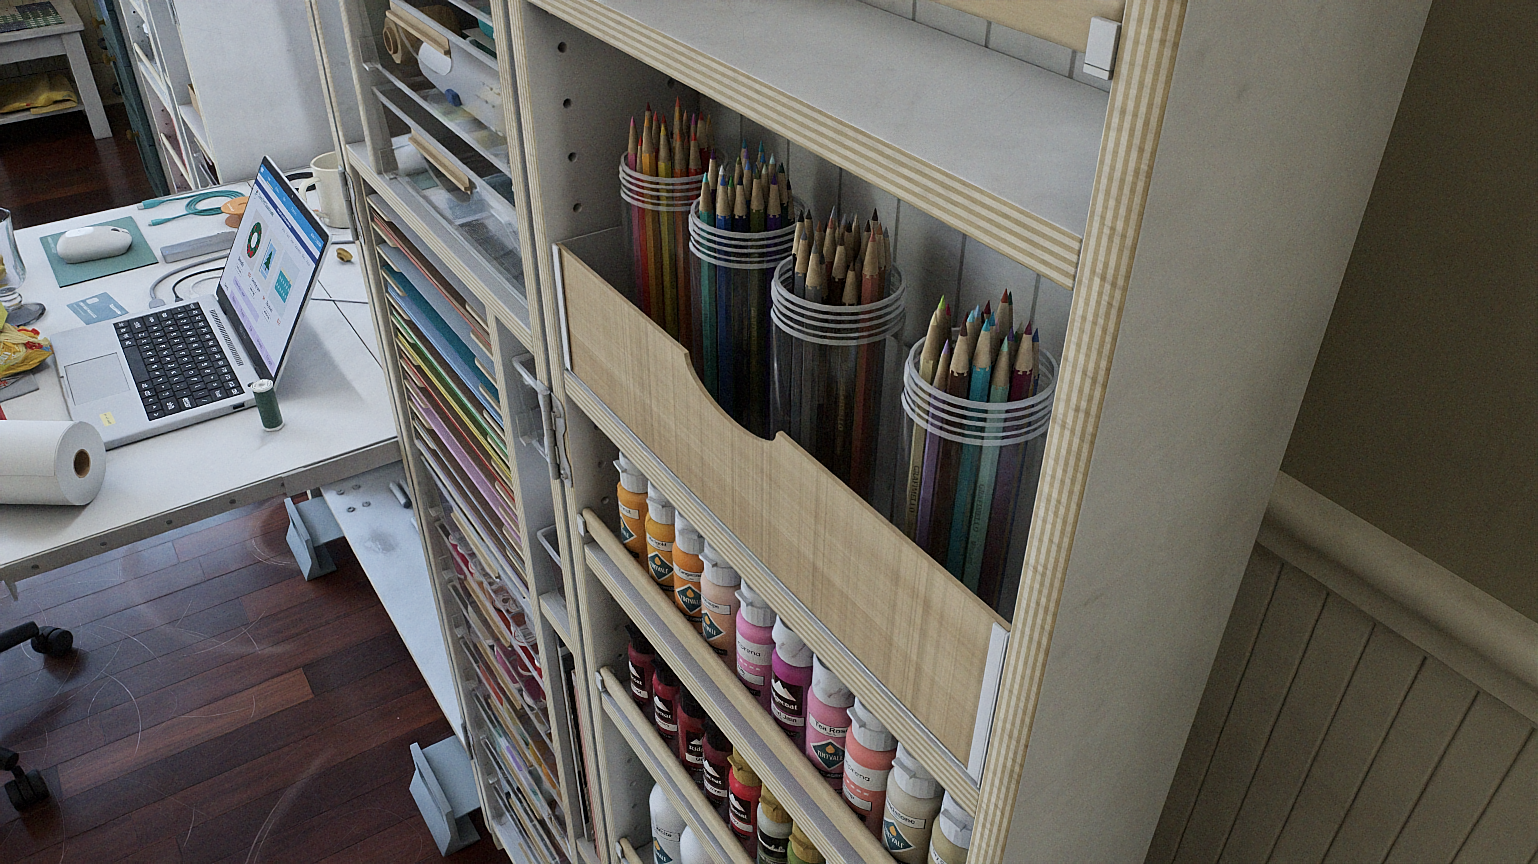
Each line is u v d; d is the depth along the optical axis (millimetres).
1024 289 502
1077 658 408
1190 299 331
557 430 772
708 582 674
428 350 1062
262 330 1387
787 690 625
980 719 447
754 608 634
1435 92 726
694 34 482
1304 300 373
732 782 746
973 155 371
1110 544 379
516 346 842
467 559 1292
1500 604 797
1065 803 472
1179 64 275
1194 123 291
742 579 638
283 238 1386
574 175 666
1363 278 811
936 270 549
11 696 1939
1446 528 818
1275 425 407
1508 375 745
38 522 1157
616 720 894
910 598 466
